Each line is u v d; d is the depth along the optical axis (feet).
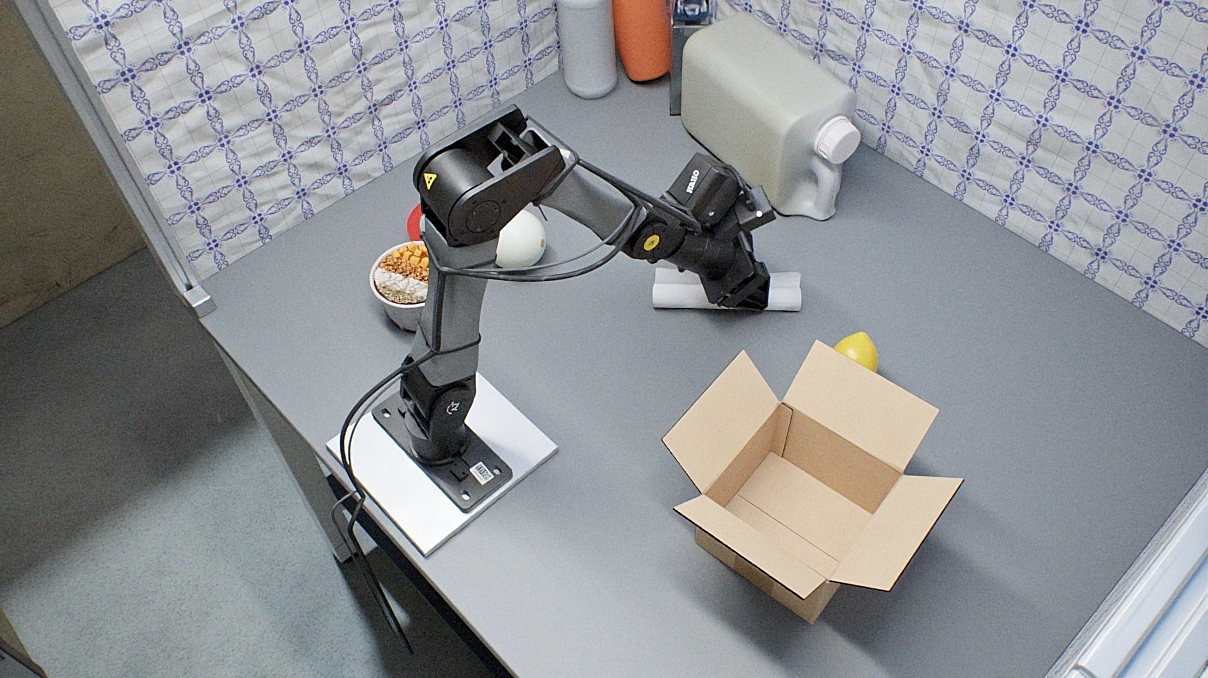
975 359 4.152
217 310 4.368
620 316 4.318
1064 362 4.136
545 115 5.141
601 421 3.988
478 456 3.819
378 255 4.556
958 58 4.270
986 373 4.107
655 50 5.077
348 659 6.083
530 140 3.179
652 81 5.300
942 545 3.639
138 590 6.375
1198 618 1.084
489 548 3.655
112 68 3.607
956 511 3.723
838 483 3.717
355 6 4.199
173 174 4.047
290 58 4.121
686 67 4.654
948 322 4.274
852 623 3.463
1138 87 3.742
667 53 5.133
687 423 3.367
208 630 6.207
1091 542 3.639
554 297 4.389
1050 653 3.390
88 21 3.448
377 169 4.845
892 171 4.852
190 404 7.253
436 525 3.678
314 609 6.282
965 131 4.466
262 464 6.935
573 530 3.695
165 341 7.613
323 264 4.527
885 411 3.431
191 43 3.769
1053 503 3.738
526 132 3.144
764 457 3.844
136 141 3.844
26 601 6.340
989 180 4.524
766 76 4.372
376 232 4.645
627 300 4.372
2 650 5.572
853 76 4.779
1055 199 4.313
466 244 3.045
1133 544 3.631
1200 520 1.156
